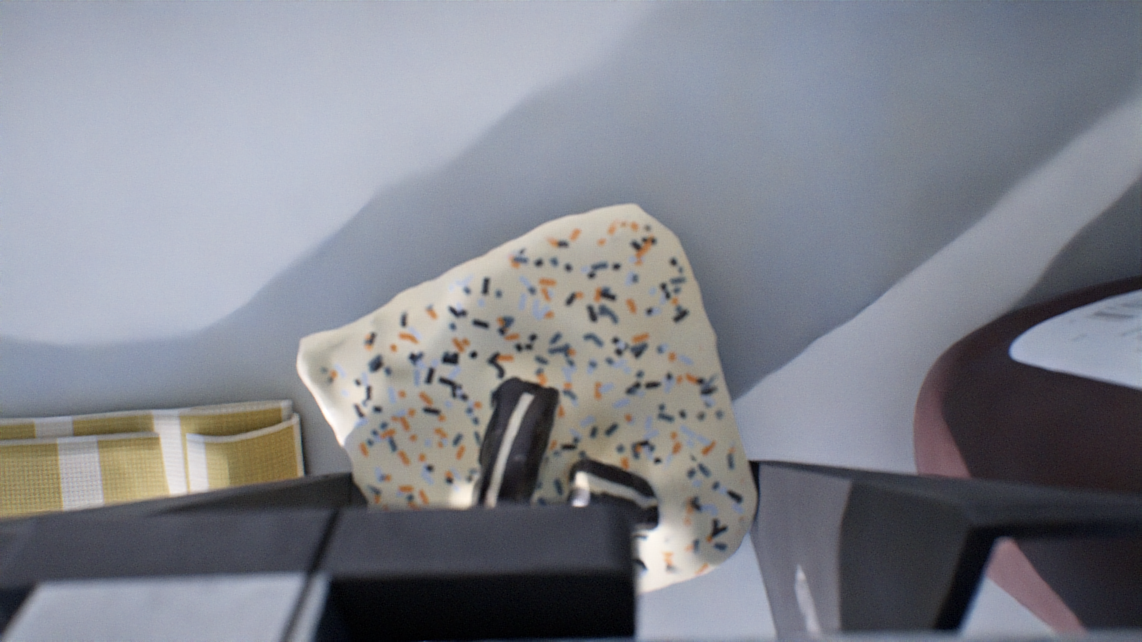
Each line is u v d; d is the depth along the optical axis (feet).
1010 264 0.594
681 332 0.473
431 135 0.601
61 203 0.619
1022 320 0.521
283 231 0.614
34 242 0.623
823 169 0.592
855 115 0.586
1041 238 0.591
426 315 0.485
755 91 0.587
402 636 0.209
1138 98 0.577
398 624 0.206
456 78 0.595
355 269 0.615
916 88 0.582
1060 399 0.400
